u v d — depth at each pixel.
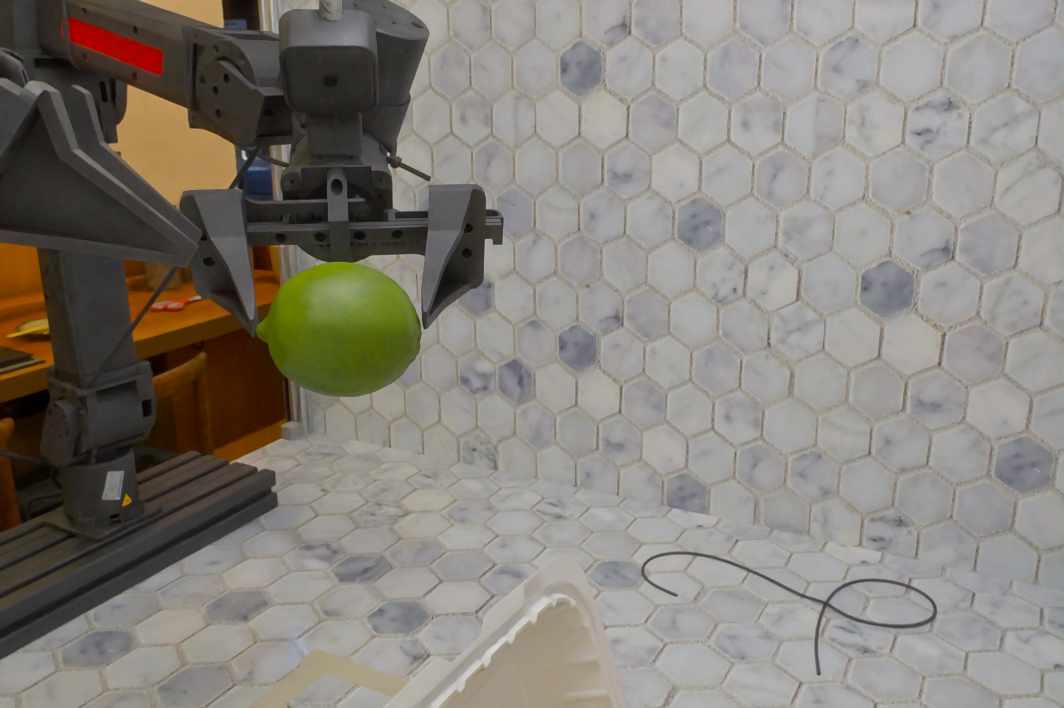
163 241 0.378
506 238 0.981
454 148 0.984
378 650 0.727
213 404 2.577
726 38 0.827
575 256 0.949
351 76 0.468
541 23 0.904
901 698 0.670
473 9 0.934
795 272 0.850
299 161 0.513
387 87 0.528
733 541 0.898
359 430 1.145
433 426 1.089
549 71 0.912
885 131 0.785
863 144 0.796
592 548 0.885
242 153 4.605
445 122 0.981
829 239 0.828
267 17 1.036
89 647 0.732
